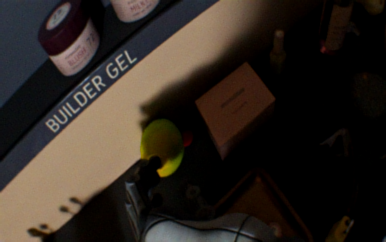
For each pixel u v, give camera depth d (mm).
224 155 354
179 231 148
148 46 175
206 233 140
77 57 165
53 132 162
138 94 327
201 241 139
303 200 306
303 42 437
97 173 364
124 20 185
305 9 460
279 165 340
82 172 341
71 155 309
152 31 170
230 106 355
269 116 363
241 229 132
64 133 282
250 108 345
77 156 318
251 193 328
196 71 372
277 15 414
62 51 156
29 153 156
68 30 150
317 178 314
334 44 377
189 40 327
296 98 384
